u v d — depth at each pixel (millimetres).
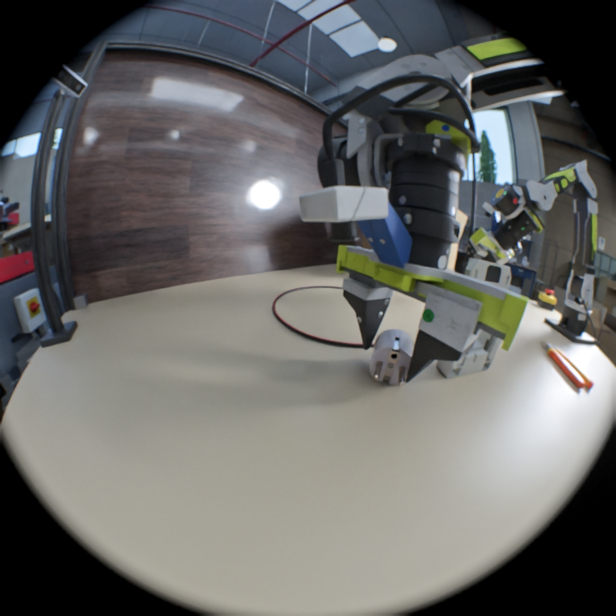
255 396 152
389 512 61
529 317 338
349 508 67
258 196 540
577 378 86
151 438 91
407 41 1594
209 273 505
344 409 143
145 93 208
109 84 128
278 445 109
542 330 257
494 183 2324
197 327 257
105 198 260
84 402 91
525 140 1432
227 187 465
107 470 53
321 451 106
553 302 384
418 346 131
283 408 142
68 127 111
